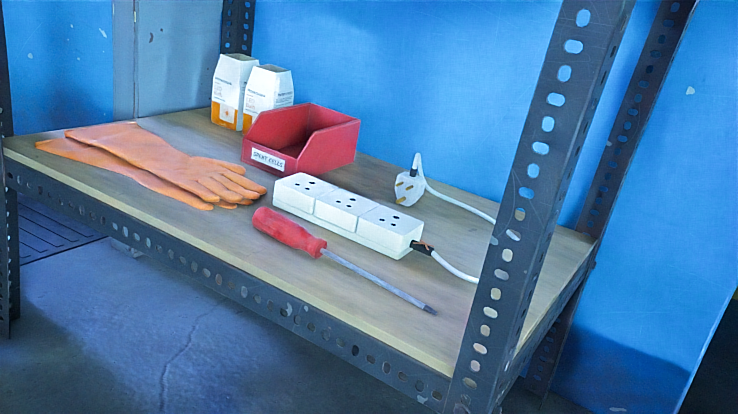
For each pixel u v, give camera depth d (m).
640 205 0.928
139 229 0.768
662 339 0.964
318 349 1.066
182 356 0.995
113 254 1.229
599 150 0.936
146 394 0.912
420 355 0.607
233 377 0.970
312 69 1.156
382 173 1.037
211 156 0.967
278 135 1.027
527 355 0.695
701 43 0.843
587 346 1.026
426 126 1.067
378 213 0.797
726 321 1.441
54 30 1.485
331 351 0.661
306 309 0.664
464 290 0.727
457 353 0.612
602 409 1.042
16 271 0.986
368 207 0.809
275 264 0.703
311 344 1.075
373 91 1.102
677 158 0.889
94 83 1.469
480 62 0.991
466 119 1.027
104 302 1.088
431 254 0.766
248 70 1.068
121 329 1.031
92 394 0.899
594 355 1.024
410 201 0.918
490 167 1.027
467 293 0.722
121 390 0.912
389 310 0.659
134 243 0.780
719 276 0.903
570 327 1.031
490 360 0.562
